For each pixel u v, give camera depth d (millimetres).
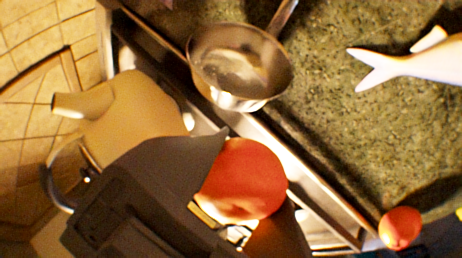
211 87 121
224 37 170
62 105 167
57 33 226
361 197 197
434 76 82
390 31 100
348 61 135
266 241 98
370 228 203
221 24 158
